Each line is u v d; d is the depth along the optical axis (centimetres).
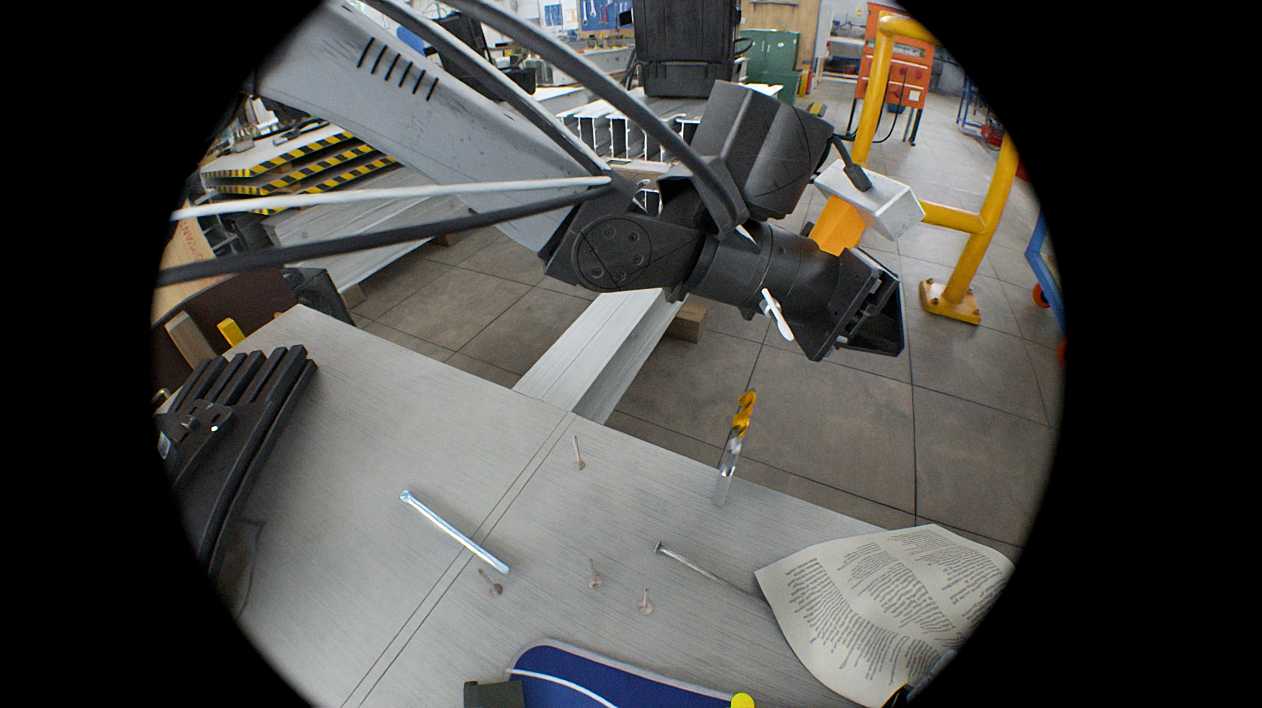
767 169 21.4
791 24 559.4
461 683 23.0
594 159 18.5
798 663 22.9
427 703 22.0
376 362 47.6
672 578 27.7
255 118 708.0
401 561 29.3
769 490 32.4
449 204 210.7
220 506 29.6
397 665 23.7
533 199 19.5
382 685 22.7
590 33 708.0
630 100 9.0
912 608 20.4
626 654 24.2
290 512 32.5
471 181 18.3
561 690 22.6
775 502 31.6
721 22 161.5
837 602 24.0
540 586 27.7
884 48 141.8
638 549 29.5
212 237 140.5
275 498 33.5
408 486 34.4
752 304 27.0
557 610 26.5
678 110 173.5
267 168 124.9
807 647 23.4
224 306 60.3
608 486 33.6
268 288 64.6
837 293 25.6
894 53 314.1
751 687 22.2
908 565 22.1
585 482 34.0
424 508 31.9
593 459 35.7
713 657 23.7
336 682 22.5
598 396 104.5
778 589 26.2
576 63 8.3
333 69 13.9
